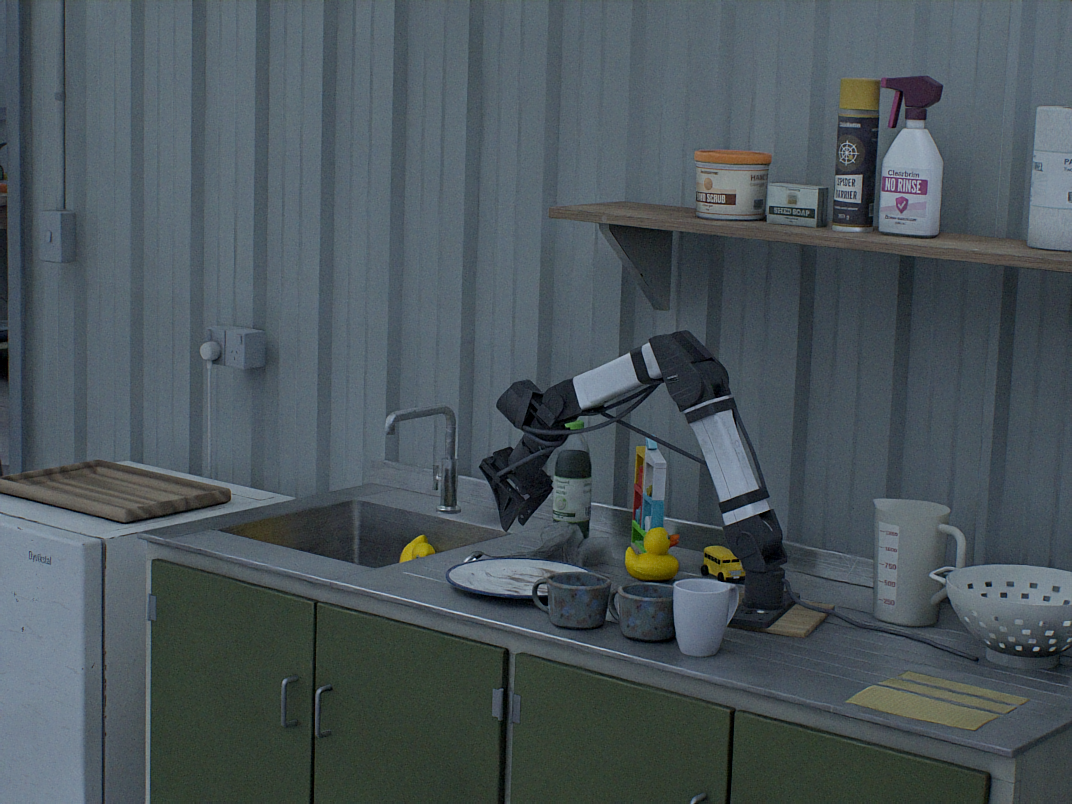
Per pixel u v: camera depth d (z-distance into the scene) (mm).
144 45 4874
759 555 3526
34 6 5084
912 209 3562
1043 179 3436
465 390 4397
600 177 4152
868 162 3619
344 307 4592
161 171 4885
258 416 4767
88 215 5051
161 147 4877
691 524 4000
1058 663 3371
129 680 4295
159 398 4973
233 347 4678
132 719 4315
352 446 4623
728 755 3258
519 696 3489
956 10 3665
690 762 3299
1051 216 3432
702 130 4000
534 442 3752
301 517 4225
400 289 4486
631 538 4002
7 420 9776
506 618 3523
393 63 4401
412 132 4425
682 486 4116
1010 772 2995
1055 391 3634
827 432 3908
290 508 4232
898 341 3780
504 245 4312
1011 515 3708
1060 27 3554
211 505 4493
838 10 3802
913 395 3796
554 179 4212
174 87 4828
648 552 3771
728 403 3588
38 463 5260
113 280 5019
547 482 3824
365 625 3680
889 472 3817
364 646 3687
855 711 3113
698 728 3283
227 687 3904
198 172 4797
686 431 4096
